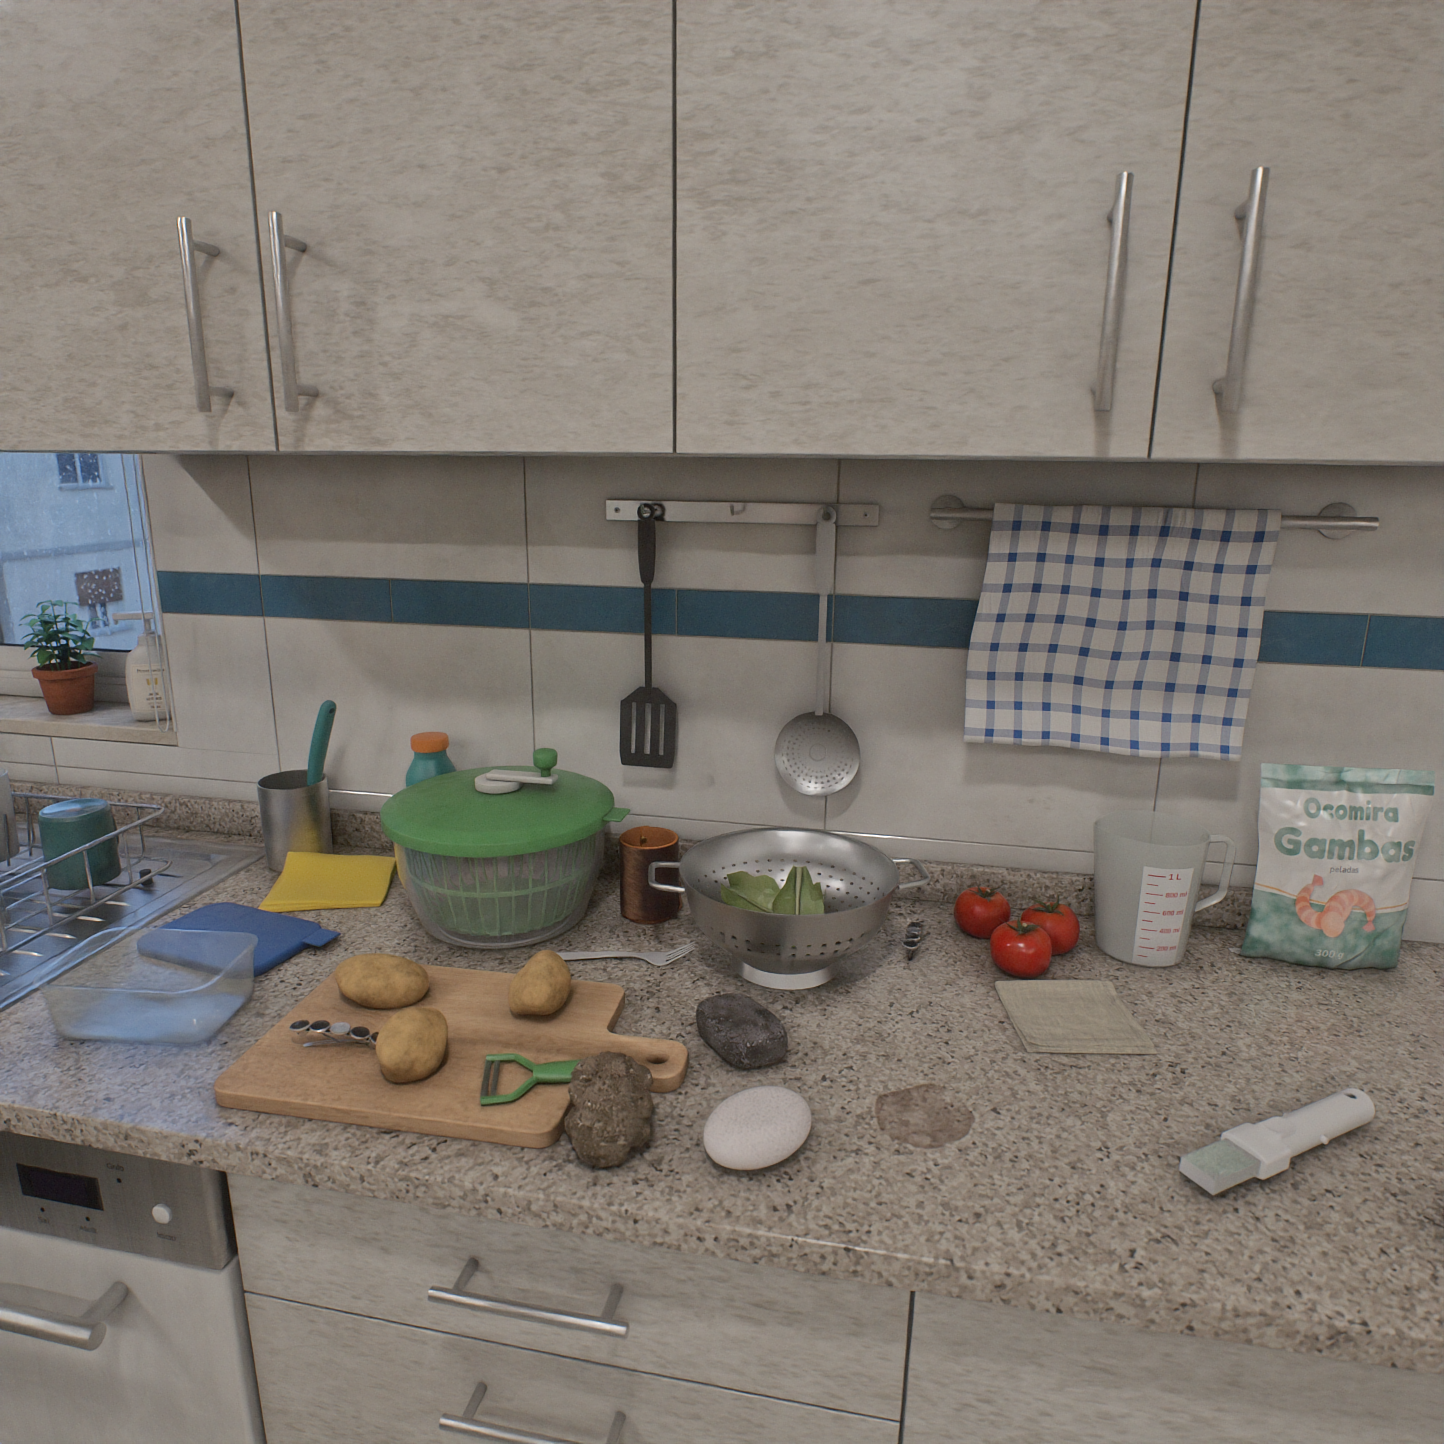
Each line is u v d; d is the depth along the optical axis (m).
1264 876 1.086
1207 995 1.034
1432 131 0.701
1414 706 1.098
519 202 0.845
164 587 1.393
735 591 1.226
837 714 1.237
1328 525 1.021
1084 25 0.729
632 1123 0.762
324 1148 0.790
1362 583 1.078
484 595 1.295
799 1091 0.870
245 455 1.316
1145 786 1.181
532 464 1.238
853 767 1.211
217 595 1.378
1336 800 1.051
